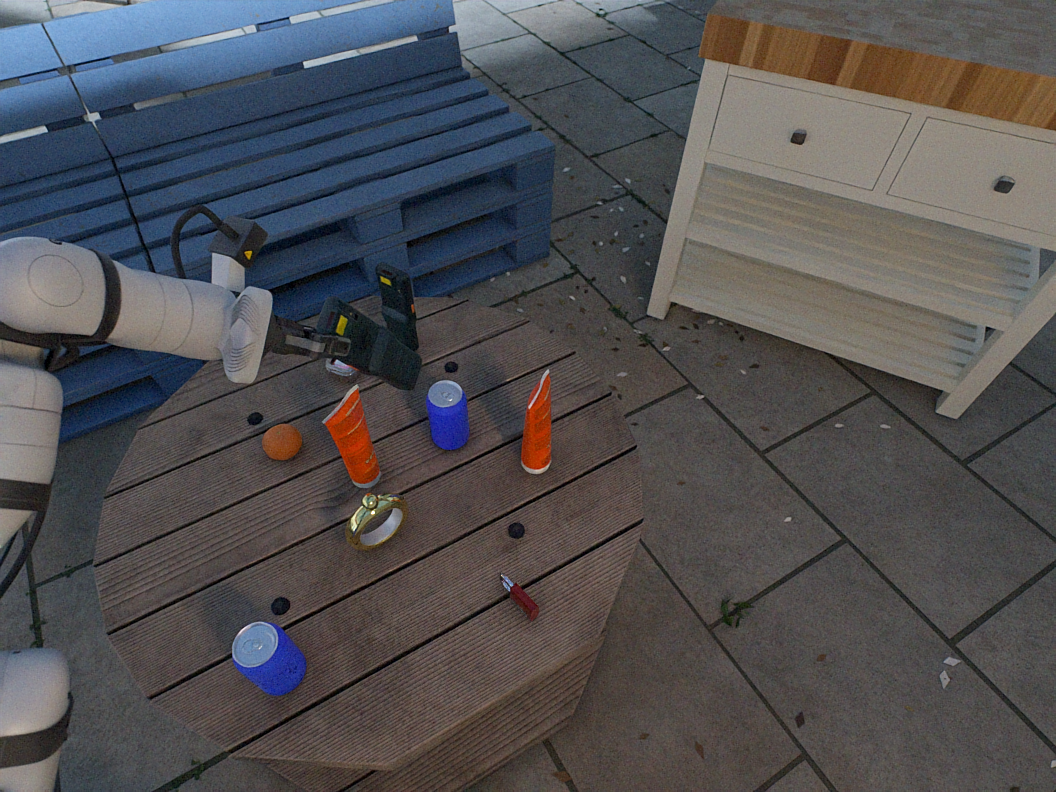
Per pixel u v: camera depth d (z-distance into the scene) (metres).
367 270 1.913
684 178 1.678
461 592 0.932
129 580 0.949
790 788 1.257
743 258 2.088
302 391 1.172
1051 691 1.362
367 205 1.756
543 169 1.985
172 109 1.919
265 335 0.591
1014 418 1.811
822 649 1.422
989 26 1.309
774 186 1.907
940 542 1.578
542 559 0.963
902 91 1.299
